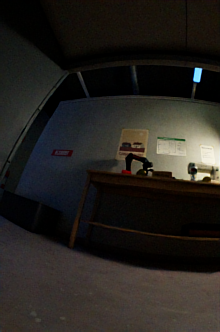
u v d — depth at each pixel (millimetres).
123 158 2004
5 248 508
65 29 386
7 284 244
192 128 2006
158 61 468
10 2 163
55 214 1670
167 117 2200
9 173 3069
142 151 1994
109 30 384
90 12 318
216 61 345
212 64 363
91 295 369
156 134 2083
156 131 2109
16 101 352
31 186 2127
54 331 145
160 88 3097
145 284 570
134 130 2197
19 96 358
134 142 2092
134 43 420
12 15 201
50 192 1998
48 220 1543
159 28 340
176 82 2815
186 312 272
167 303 353
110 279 585
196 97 2991
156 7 268
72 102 2958
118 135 2217
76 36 417
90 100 2830
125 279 621
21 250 596
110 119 2423
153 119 2234
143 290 485
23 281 305
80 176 2016
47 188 2042
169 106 2312
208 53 362
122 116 2400
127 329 200
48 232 1545
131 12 305
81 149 2241
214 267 985
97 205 1714
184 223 1450
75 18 342
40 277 387
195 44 351
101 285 483
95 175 1470
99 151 2148
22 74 342
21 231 1096
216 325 163
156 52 412
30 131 3617
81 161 2133
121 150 2072
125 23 349
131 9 294
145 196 1636
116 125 2326
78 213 1306
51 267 534
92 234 1612
